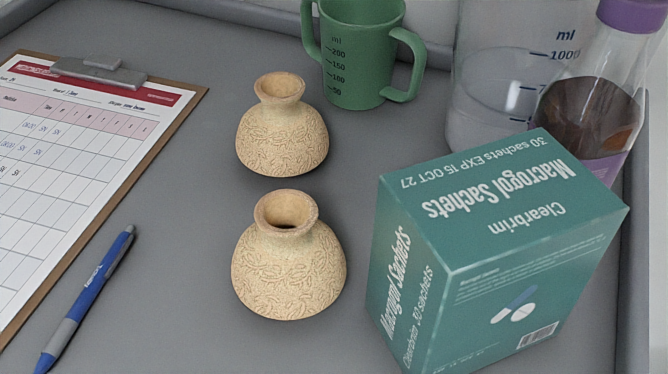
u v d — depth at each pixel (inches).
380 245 13.60
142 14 27.16
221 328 15.50
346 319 15.77
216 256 17.20
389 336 14.82
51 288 16.22
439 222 11.57
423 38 25.15
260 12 25.78
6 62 23.83
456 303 11.58
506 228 11.50
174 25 26.52
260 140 18.10
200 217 18.28
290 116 18.11
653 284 29.62
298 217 14.81
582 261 12.82
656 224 27.11
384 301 14.43
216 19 26.97
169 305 15.97
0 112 21.52
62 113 21.55
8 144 20.27
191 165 19.95
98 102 22.06
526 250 11.28
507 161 12.90
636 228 16.99
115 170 19.45
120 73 22.92
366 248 17.53
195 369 14.65
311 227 13.88
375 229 13.61
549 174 12.63
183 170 19.77
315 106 22.44
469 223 11.57
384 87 21.92
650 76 22.61
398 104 22.64
